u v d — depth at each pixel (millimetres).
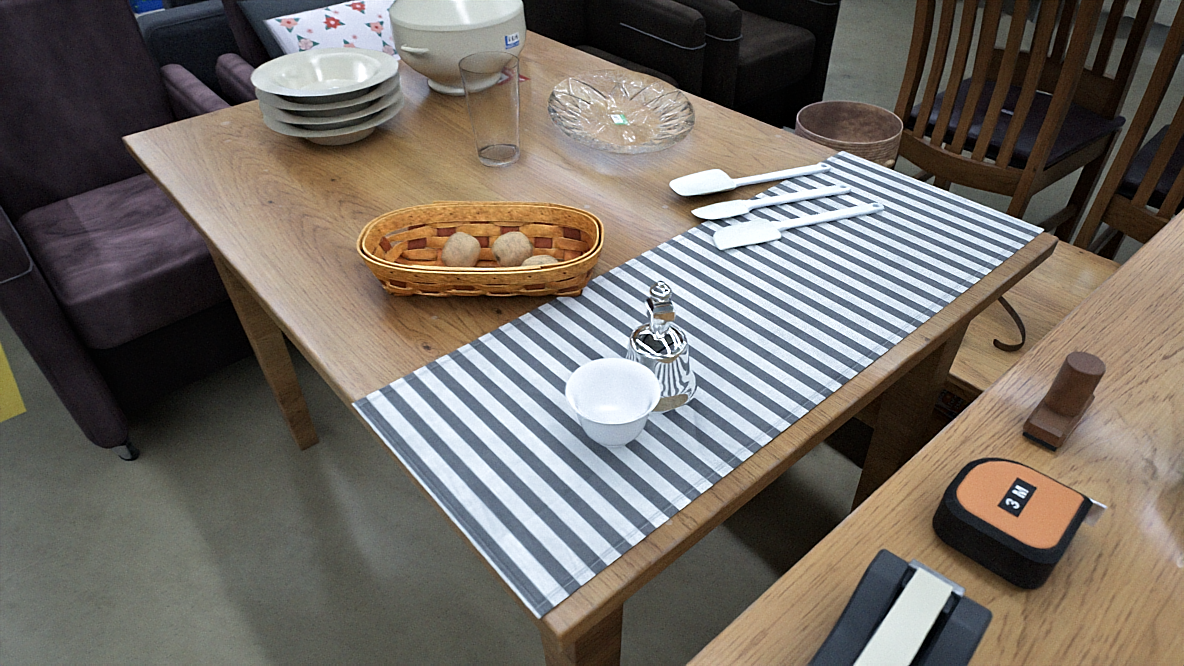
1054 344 603
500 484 681
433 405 761
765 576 1460
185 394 1890
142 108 1781
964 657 364
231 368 1962
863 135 1852
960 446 523
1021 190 1794
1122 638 414
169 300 1575
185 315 1624
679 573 1469
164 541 1552
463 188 1111
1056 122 1678
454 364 809
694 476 684
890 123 1777
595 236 897
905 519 477
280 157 1202
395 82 1221
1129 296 649
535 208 945
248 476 1680
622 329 848
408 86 1421
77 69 1669
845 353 809
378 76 1187
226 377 1935
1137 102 3121
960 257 943
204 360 1807
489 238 960
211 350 1808
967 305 871
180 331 1732
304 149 1223
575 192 1095
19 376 1955
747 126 1254
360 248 884
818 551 460
